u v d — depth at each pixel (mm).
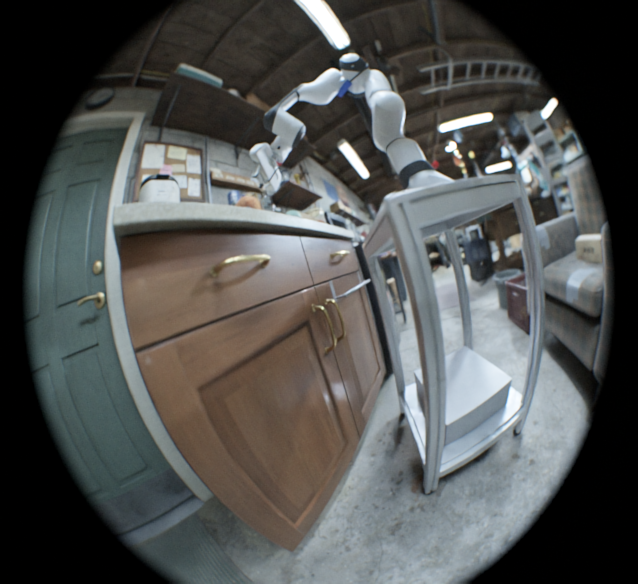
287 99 442
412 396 611
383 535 193
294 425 341
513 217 1110
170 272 208
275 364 351
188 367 203
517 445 157
